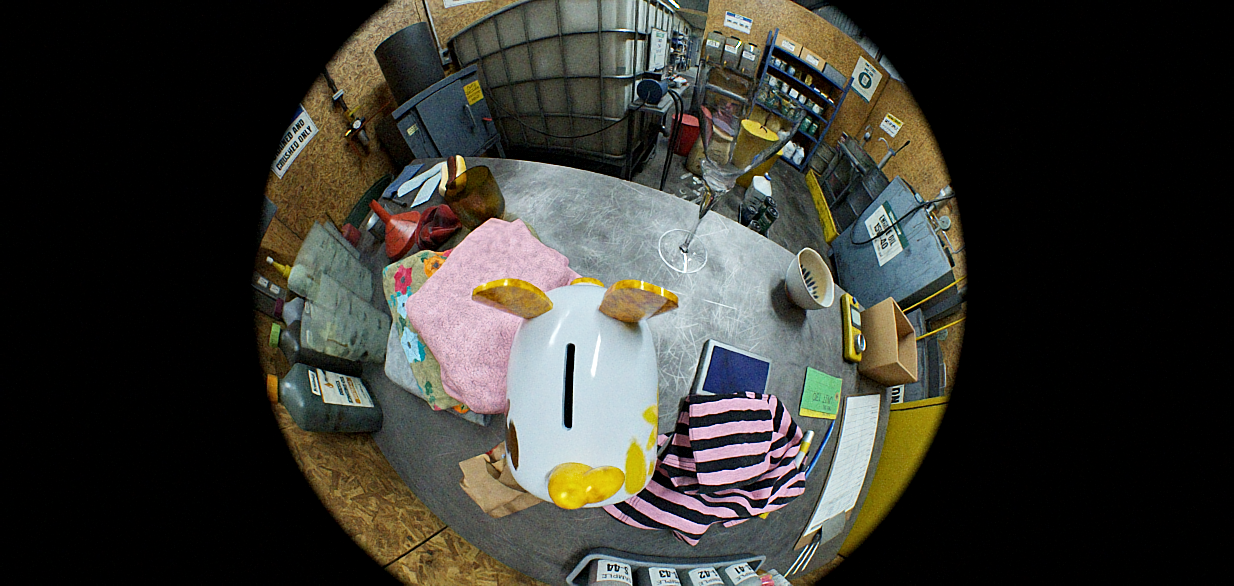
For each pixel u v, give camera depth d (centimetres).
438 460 15.1
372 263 28.1
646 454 9.6
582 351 10.4
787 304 23.7
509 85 71.2
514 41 45.9
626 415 9.7
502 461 14.2
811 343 21.1
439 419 17.8
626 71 59.1
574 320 11.3
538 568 8.6
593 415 9.1
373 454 10.8
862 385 16.1
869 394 14.5
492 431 18.0
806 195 171.8
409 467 13.2
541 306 11.4
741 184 162.3
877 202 59.7
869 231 73.6
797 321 22.6
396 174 68.4
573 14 33.1
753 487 12.3
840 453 11.6
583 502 5.6
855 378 17.2
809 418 16.5
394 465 12.5
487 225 22.9
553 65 59.8
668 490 14.1
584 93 72.5
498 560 8.3
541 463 8.0
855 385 16.6
